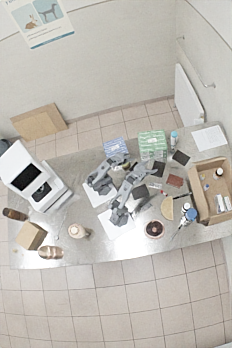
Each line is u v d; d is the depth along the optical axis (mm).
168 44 1754
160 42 1728
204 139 1298
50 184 1331
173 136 1164
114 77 2105
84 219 1287
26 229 1269
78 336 1780
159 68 2044
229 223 1088
